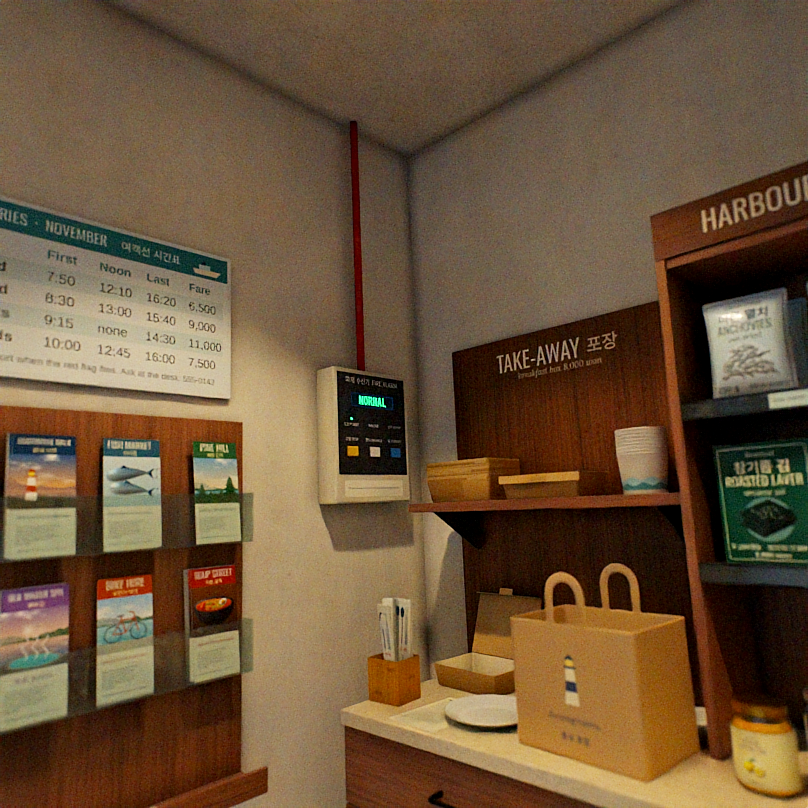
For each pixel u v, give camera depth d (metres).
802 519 1.023
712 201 1.117
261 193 1.600
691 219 1.139
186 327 1.386
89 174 1.299
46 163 1.243
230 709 1.335
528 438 1.608
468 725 1.234
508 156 1.750
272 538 1.481
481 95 1.735
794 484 1.035
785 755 0.906
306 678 1.495
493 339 1.730
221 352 1.438
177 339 1.367
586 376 1.512
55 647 1.099
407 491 1.721
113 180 1.332
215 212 1.496
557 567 1.521
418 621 1.780
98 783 1.143
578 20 1.485
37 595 1.099
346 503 1.654
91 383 1.229
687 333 1.198
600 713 1.024
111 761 1.163
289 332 1.600
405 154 2.006
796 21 1.283
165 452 1.311
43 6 1.284
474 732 1.196
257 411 1.501
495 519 1.657
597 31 1.522
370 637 1.649
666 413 1.373
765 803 0.892
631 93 1.513
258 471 1.480
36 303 1.180
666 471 1.277
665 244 1.168
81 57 1.323
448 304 1.855
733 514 1.101
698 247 1.126
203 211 1.474
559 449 1.544
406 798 1.229
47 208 1.219
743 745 0.930
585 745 1.040
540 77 1.674
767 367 1.090
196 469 1.326
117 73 1.374
